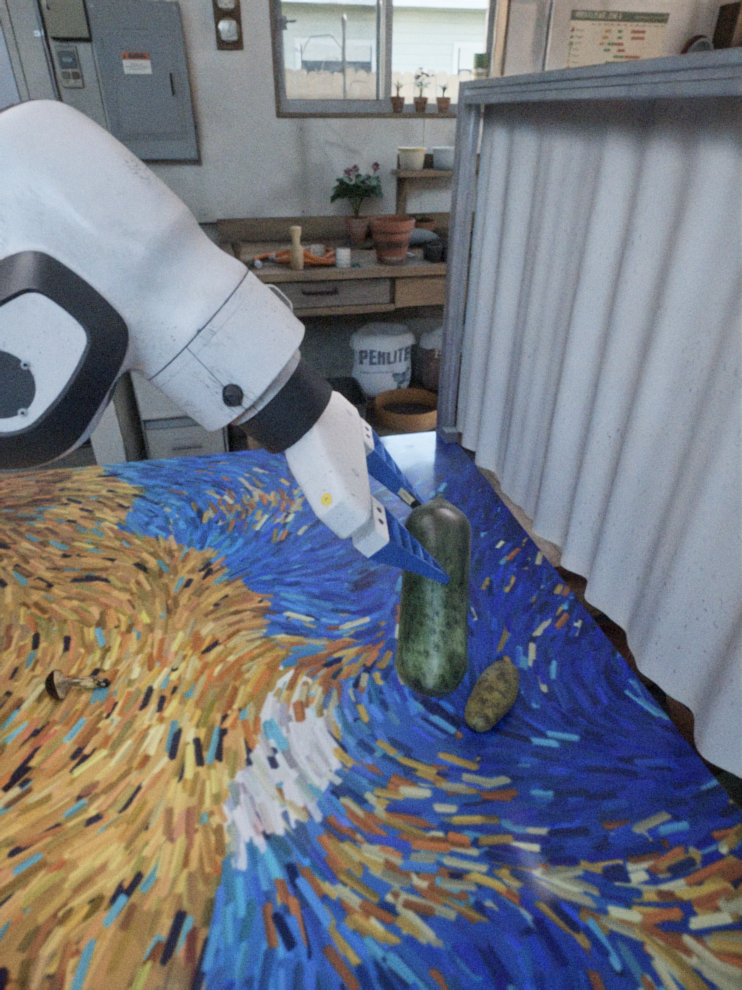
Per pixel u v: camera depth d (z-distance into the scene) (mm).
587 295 777
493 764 637
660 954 493
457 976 480
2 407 291
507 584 880
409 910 520
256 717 685
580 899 527
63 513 1033
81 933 505
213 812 592
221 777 623
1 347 283
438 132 2516
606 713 691
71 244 293
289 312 364
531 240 902
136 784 617
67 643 780
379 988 474
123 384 2419
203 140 2355
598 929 508
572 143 774
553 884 538
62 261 294
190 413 361
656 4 2447
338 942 500
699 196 575
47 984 475
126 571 903
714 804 600
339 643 781
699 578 638
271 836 573
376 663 753
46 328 287
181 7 2138
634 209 671
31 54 2117
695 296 605
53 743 657
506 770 631
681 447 653
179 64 2139
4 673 738
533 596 858
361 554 939
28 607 837
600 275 756
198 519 1019
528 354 948
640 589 754
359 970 483
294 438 373
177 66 2138
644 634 734
